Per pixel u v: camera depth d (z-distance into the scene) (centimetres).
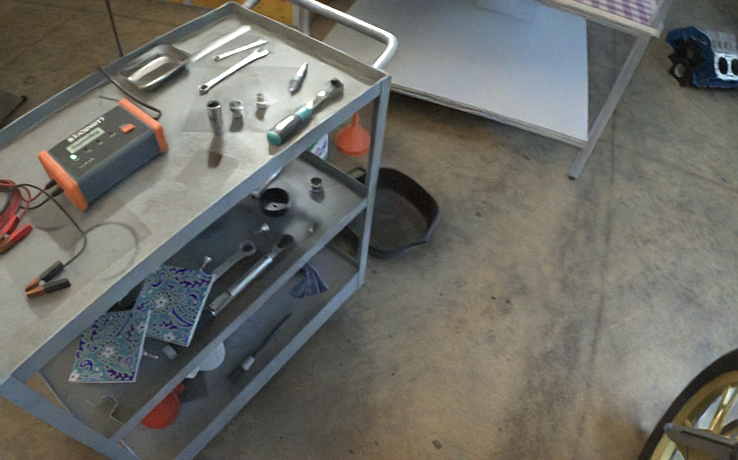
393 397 140.6
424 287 164.8
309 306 134.7
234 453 126.1
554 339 156.1
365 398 139.7
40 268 60.8
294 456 127.4
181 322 87.9
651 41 298.3
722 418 103.5
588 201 196.4
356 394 140.3
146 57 89.2
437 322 157.1
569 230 185.7
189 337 86.2
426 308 159.9
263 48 96.1
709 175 216.7
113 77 87.7
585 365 150.8
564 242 181.8
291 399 137.6
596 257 178.6
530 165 206.3
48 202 67.9
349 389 141.0
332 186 118.3
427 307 160.2
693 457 100.5
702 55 244.0
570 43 233.8
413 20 230.3
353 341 150.7
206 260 100.8
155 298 91.6
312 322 130.4
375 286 163.5
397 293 162.6
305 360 145.5
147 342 89.8
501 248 177.5
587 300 166.4
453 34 225.3
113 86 85.9
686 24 329.0
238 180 73.5
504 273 170.9
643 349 155.5
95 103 82.6
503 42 225.7
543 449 133.1
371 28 93.0
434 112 222.1
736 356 108.1
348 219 111.3
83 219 66.6
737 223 198.0
